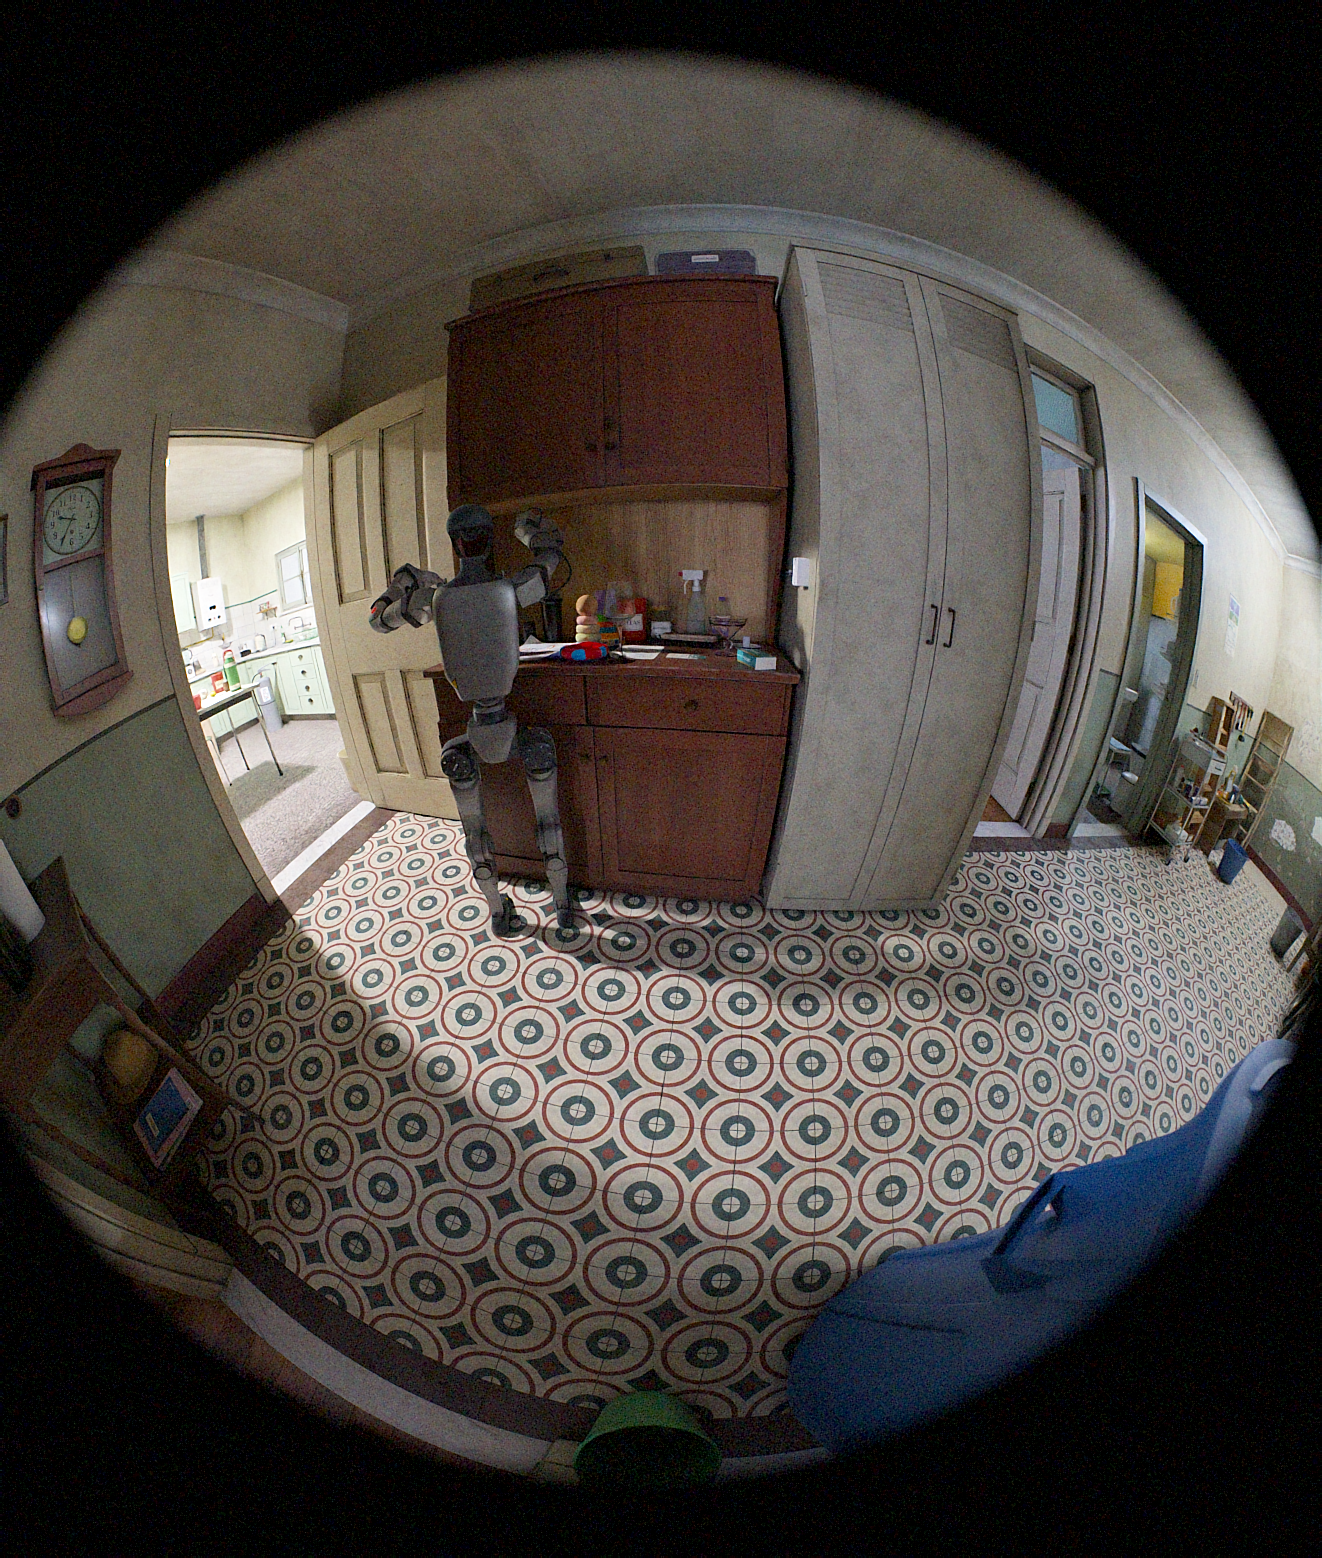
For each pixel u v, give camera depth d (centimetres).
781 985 110.8
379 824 193.2
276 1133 52.6
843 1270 32.5
